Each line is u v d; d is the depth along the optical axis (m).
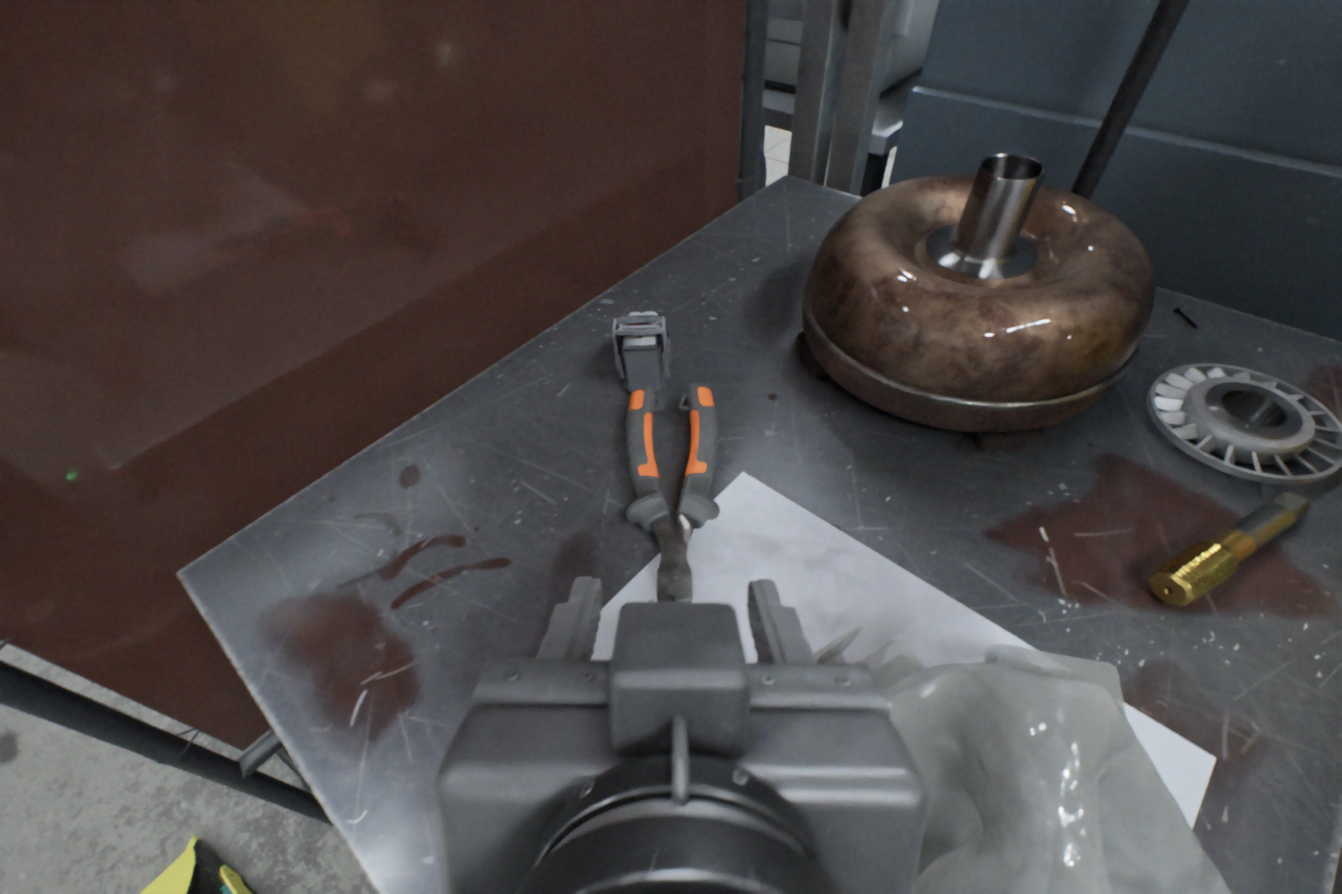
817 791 0.129
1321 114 0.526
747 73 0.707
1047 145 0.659
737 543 0.400
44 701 0.458
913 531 0.397
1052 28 0.613
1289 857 0.273
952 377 0.389
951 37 0.676
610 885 0.097
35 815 1.137
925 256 0.439
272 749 0.667
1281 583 0.356
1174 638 0.340
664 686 0.130
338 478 0.464
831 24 0.675
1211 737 0.306
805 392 0.488
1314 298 0.587
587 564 0.399
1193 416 0.421
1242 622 0.343
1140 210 0.638
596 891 0.097
